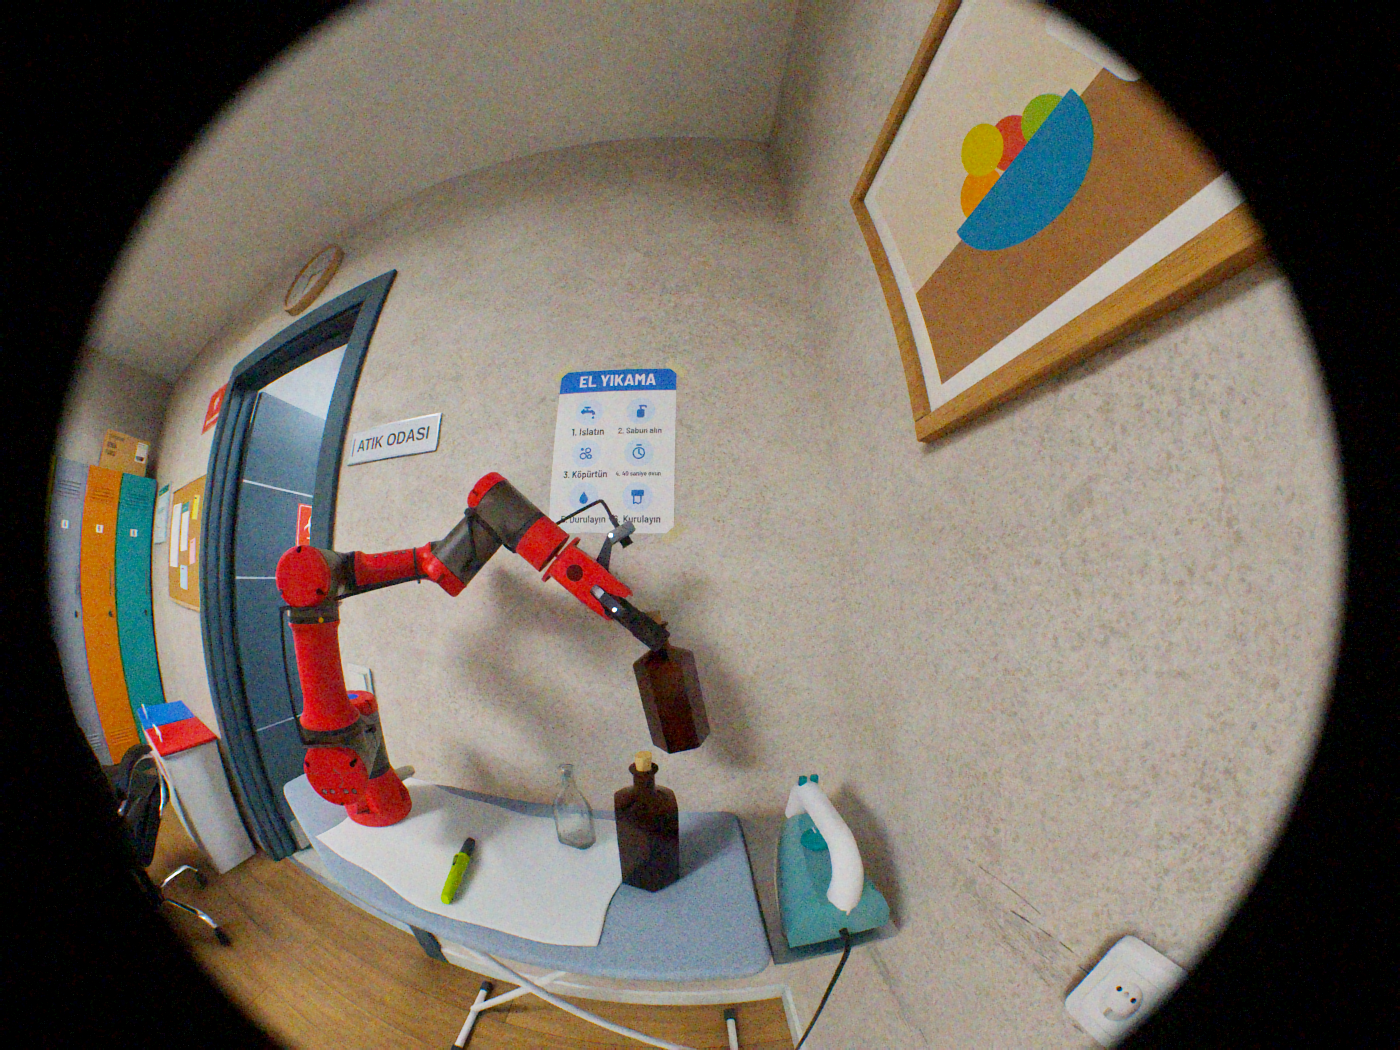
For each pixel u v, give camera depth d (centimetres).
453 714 57.1
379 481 58.9
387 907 19.4
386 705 56.4
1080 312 12.0
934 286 26.7
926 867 26.5
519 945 21.5
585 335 62.0
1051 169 7.7
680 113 57.9
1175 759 5.9
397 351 60.6
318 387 116.2
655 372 61.8
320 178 33.8
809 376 63.0
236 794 47.5
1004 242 15.9
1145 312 6.7
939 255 24.3
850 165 34.6
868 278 40.6
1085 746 13.4
